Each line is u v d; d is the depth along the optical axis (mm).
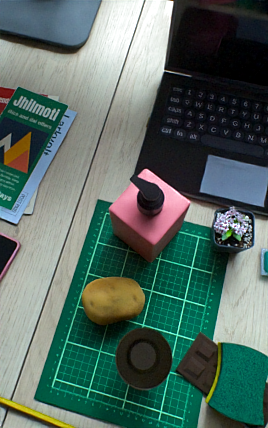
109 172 690
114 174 689
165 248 644
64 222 663
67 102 734
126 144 706
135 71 753
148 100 734
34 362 597
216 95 720
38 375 591
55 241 653
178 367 585
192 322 609
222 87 725
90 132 715
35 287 630
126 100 734
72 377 588
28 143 703
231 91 723
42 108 724
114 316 573
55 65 760
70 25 772
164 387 582
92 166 694
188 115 708
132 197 535
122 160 697
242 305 618
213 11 612
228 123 702
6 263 632
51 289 629
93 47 771
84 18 776
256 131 696
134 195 536
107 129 716
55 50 770
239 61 678
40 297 626
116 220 552
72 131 716
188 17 631
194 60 699
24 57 766
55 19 776
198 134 696
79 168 693
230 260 640
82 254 643
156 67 755
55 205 672
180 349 597
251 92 721
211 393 559
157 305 617
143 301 588
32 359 598
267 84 705
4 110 724
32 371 593
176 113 709
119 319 578
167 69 733
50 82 748
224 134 695
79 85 745
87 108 730
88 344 601
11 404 574
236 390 549
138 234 526
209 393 569
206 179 670
